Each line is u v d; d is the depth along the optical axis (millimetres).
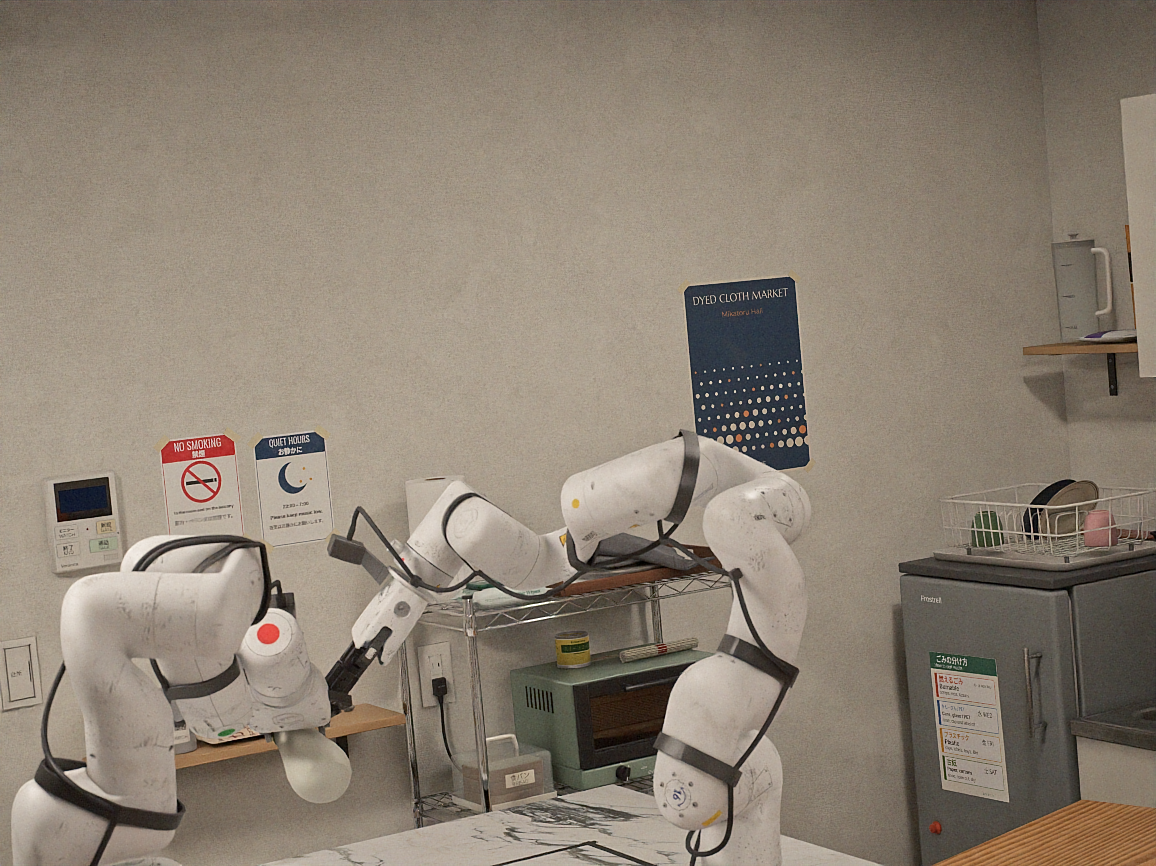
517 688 4177
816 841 4672
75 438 3827
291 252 4031
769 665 2437
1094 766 4219
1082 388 4966
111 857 2093
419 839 3508
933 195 4810
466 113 4212
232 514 3978
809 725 4658
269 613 2466
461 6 4203
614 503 2509
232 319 3973
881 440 4746
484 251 4237
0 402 3758
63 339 3813
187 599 2092
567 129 4329
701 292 4497
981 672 4445
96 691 2058
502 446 4265
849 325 4696
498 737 4021
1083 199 4895
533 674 4124
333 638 4086
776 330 4596
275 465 4020
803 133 4625
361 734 4119
